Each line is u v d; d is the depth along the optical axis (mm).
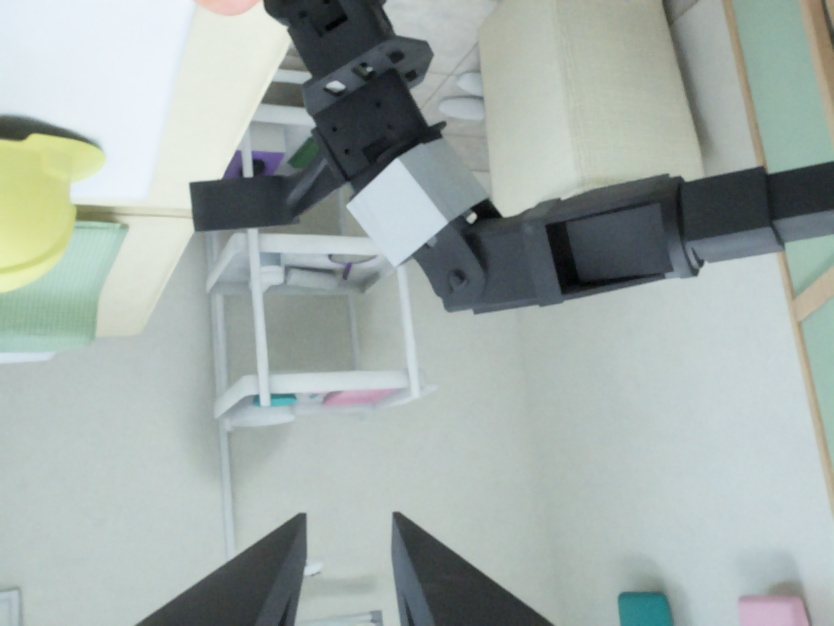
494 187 2068
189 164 1123
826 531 1718
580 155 1767
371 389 2220
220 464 2276
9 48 830
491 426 2626
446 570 152
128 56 866
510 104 2009
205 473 2258
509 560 2541
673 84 1920
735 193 366
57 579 2062
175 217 1312
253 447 2324
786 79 1504
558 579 2564
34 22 796
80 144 1003
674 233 377
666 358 2131
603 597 2370
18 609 2015
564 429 2527
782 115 1552
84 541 2105
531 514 2607
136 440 2210
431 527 2470
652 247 392
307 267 2252
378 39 360
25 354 1711
